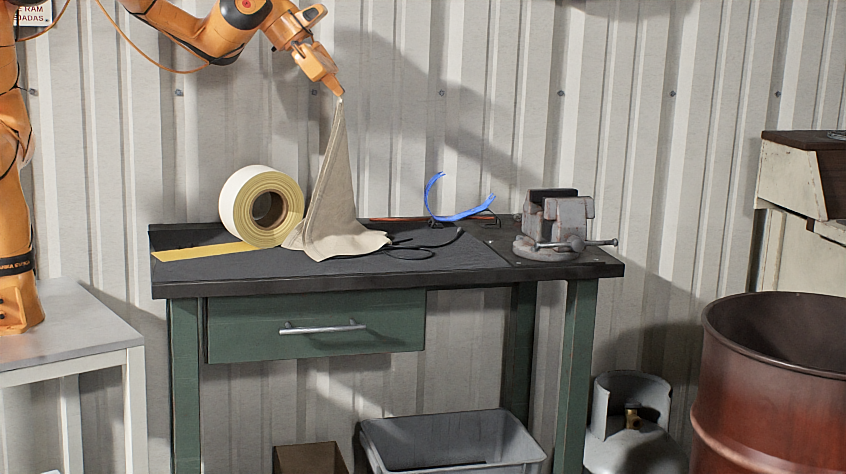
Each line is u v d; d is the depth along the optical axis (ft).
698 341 9.096
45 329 6.380
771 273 8.664
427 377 8.565
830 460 5.819
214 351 6.484
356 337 6.714
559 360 8.773
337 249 6.874
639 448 8.116
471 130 8.035
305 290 6.383
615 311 8.810
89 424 7.833
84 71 7.187
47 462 7.891
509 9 7.865
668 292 8.897
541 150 8.233
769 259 8.686
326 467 8.184
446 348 8.474
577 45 8.114
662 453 8.148
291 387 8.190
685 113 8.506
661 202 8.723
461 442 8.373
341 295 6.612
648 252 8.756
